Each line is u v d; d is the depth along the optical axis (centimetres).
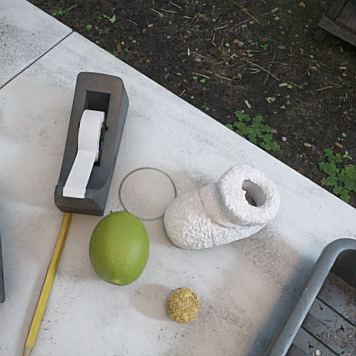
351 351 35.4
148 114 45.5
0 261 34.2
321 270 33.4
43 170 40.3
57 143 42.0
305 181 44.0
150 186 41.1
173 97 47.2
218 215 34.6
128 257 31.3
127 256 31.3
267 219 33.9
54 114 43.7
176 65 148.8
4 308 33.6
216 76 149.1
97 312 34.5
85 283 35.5
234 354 34.3
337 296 37.7
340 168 136.2
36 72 46.2
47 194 39.1
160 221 39.3
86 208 35.9
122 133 43.1
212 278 37.3
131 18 158.0
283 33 166.0
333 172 133.7
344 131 144.5
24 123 42.7
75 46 49.0
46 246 36.6
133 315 34.7
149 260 37.3
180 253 38.0
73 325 33.7
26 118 43.0
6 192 38.6
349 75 159.0
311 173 133.4
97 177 36.7
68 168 36.9
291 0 177.5
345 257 36.2
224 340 34.8
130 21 157.1
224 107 142.0
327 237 41.0
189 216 35.4
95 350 33.0
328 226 41.7
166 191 41.0
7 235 36.6
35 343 32.6
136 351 33.4
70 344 33.0
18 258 35.7
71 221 38.1
